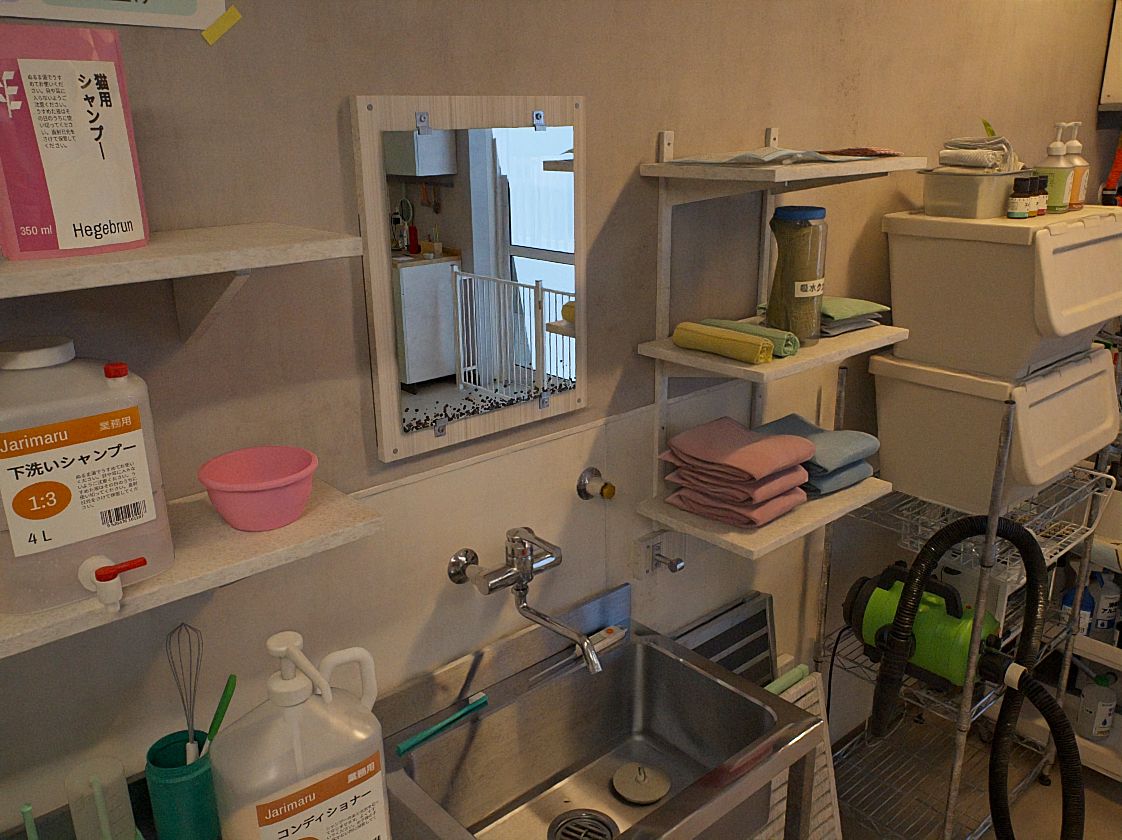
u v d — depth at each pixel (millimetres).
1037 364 1889
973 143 1882
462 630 1510
